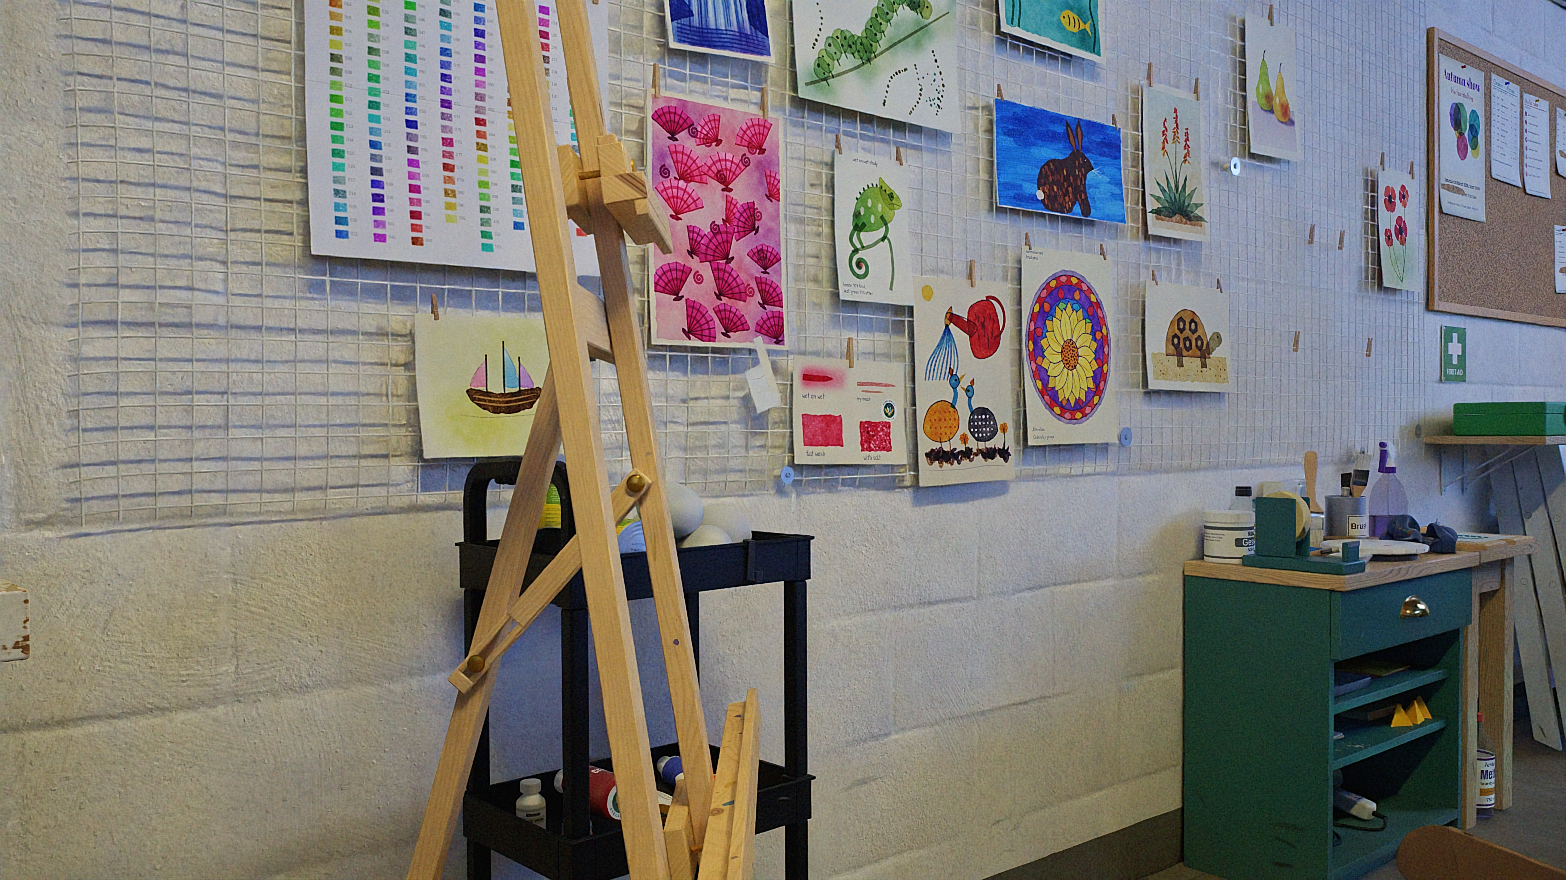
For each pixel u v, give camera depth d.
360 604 1.393
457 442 1.421
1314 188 2.776
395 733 1.422
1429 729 2.523
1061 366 2.153
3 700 1.169
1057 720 2.202
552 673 1.548
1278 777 2.282
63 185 1.197
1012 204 2.059
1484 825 2.667
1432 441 3.128
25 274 1.176
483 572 1.349
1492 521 3.451
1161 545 2.399
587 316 0.848
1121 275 2.315
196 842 1.282
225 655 1.301
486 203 1.446
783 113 1.781
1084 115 2.195
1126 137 2.317
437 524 1.450
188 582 1.274
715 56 1.703
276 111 1.326
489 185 1.450
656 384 1.644
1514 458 3.211
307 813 1.355
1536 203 3.604
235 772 1.307
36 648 1.186
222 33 1.269
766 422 1.767
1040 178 2.111
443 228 1.409
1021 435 2.096
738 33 1.683
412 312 1.428
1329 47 2.820
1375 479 2.983
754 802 0.946
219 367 1.292
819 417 1.796
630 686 0.768
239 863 1.310
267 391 1.324
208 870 1.290
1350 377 2.901
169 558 1.263
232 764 1.305
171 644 1.264
